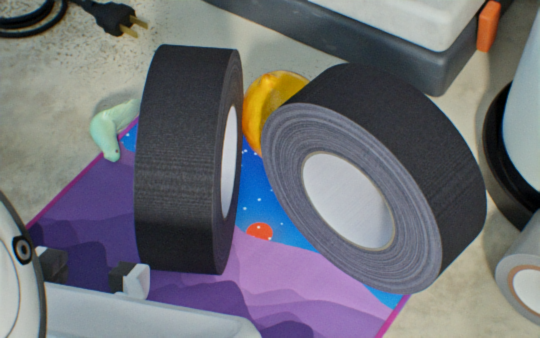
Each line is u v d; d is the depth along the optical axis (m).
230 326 0.442
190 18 0.847
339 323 0.652
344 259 0.667
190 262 0.613
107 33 0.832
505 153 0.712
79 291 0.463
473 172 0.591
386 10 0.750
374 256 0.640
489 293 0.673
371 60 0.793
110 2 0.836
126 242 0.693
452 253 0.601
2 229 0.247
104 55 0.819
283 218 0.707
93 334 0.432
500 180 0.705
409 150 0.570
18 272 0.248
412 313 0.663
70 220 0.705
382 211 0.664
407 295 0.666
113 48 0.824
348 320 0.654
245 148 0.748
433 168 0.574
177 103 0.585
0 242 0.244
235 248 0.690
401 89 0.589
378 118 0.575
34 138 0.761
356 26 0.782
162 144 0.579
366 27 0.780
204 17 0.848
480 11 0.792
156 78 0.595
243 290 0.668
